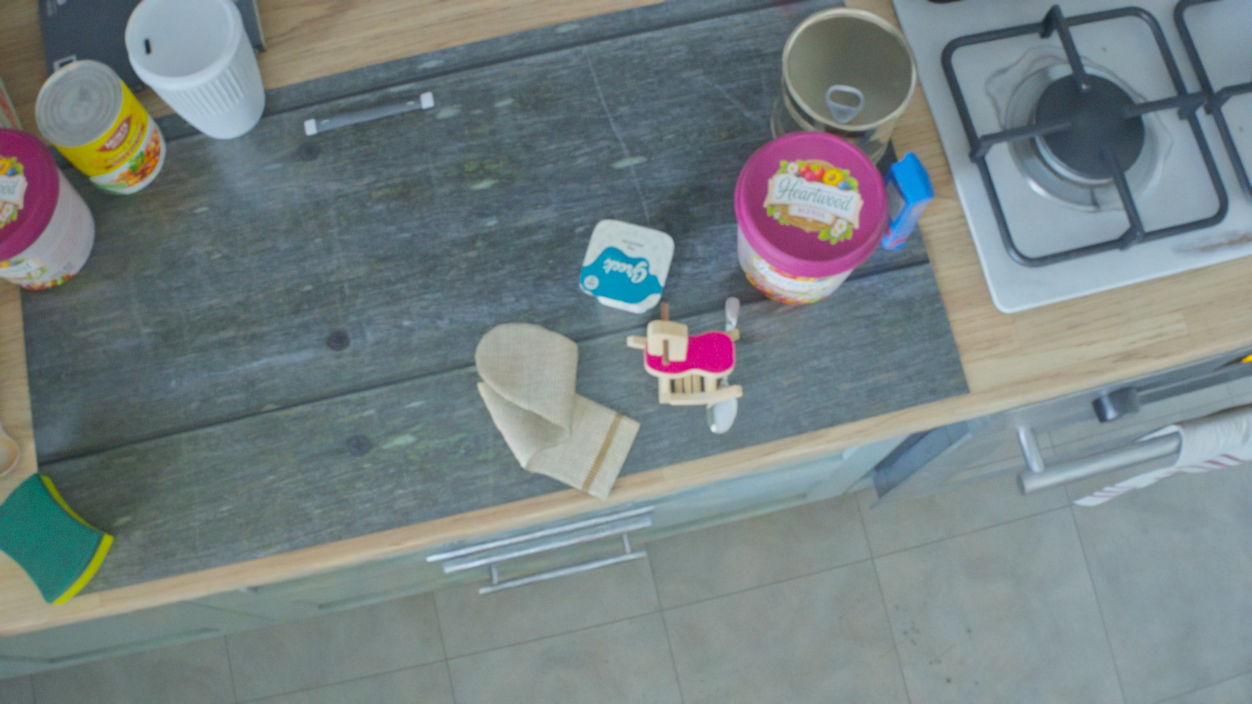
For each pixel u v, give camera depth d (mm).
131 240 1007
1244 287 986
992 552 1828
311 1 1067
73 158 947
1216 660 1775
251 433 961
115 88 935
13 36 1065
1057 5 1005
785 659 1791
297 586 1337
